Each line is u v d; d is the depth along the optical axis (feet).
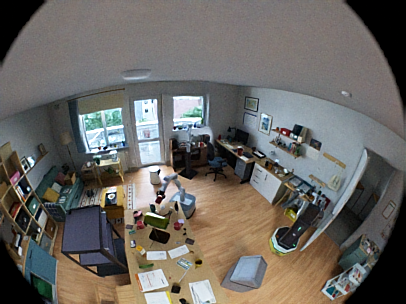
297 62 1.616
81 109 8.012
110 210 6.701
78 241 2.583
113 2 0.402
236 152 11.732
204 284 2.753
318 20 0.327
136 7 0.581
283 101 8.372
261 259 3.194
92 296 2.042
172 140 11.765
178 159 13.964
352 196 5.850
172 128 13.002
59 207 4.945
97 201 8.318
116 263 3.204
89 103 8.155
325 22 0.288
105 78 4.345
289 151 8.204
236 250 5.837
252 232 6.847
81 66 1.781
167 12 0.764
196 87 11.426
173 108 12.121
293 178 7.989
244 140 12.567
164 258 3.634
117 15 0.617
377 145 1.975
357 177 2.476
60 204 5.060
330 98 3.851
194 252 3.953
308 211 3.873
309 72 1.878
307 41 0.771
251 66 3.030
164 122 11.785
